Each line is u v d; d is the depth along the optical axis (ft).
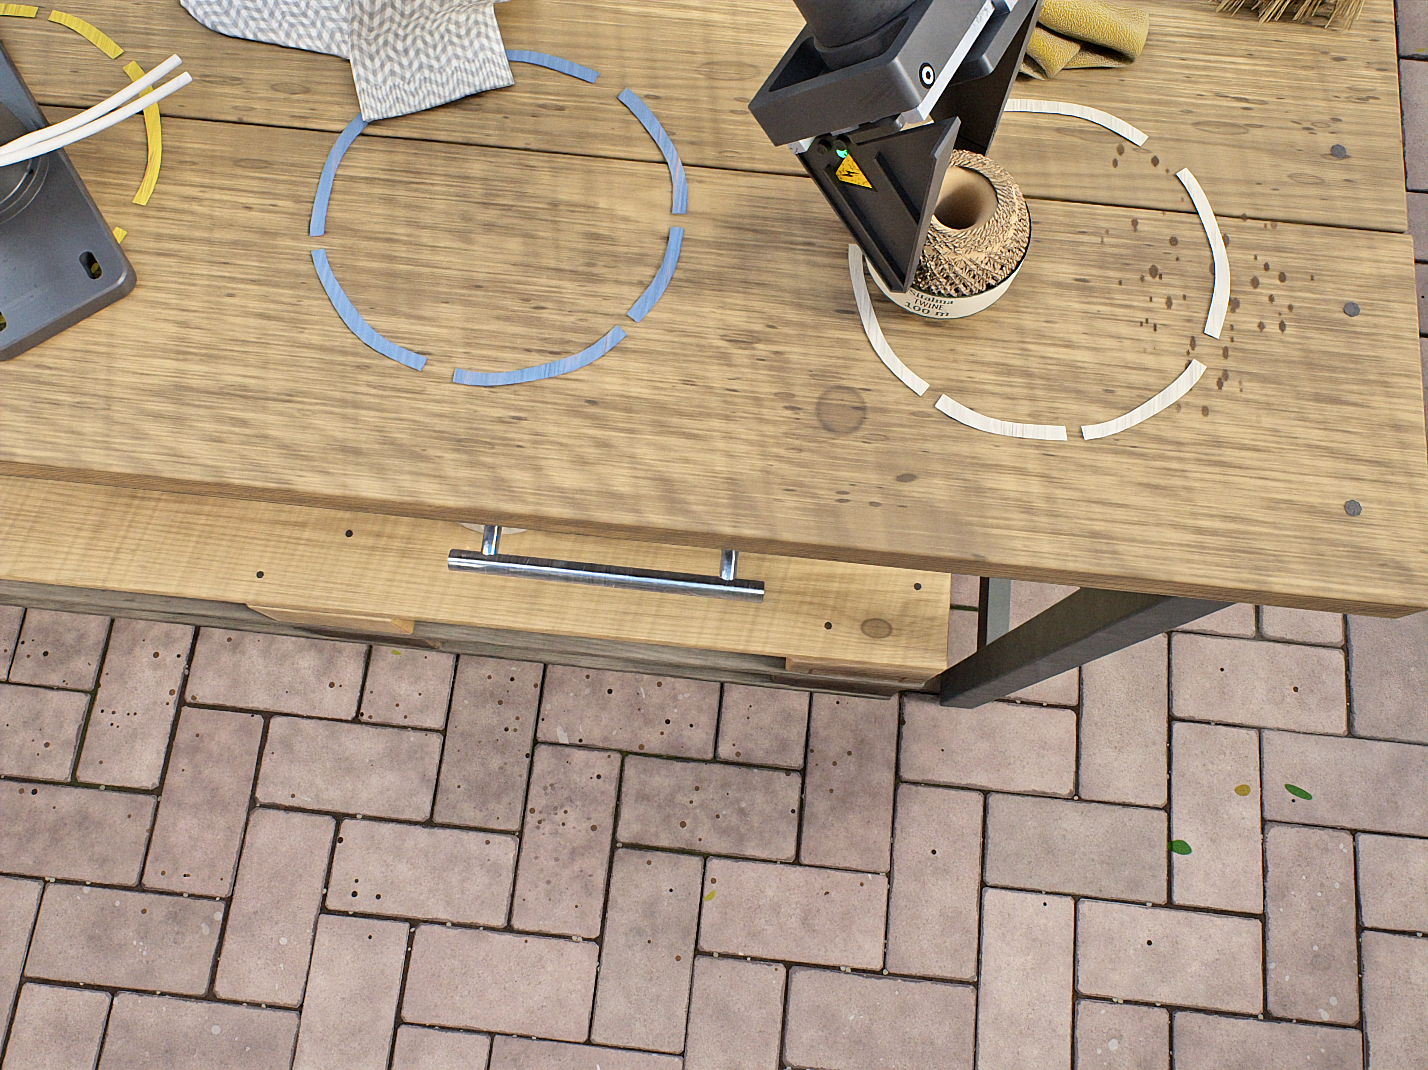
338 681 4.134
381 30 1.705
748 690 4.125
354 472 1.588
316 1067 3.788
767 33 1.782
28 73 1.761
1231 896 3.932
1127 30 1.707
